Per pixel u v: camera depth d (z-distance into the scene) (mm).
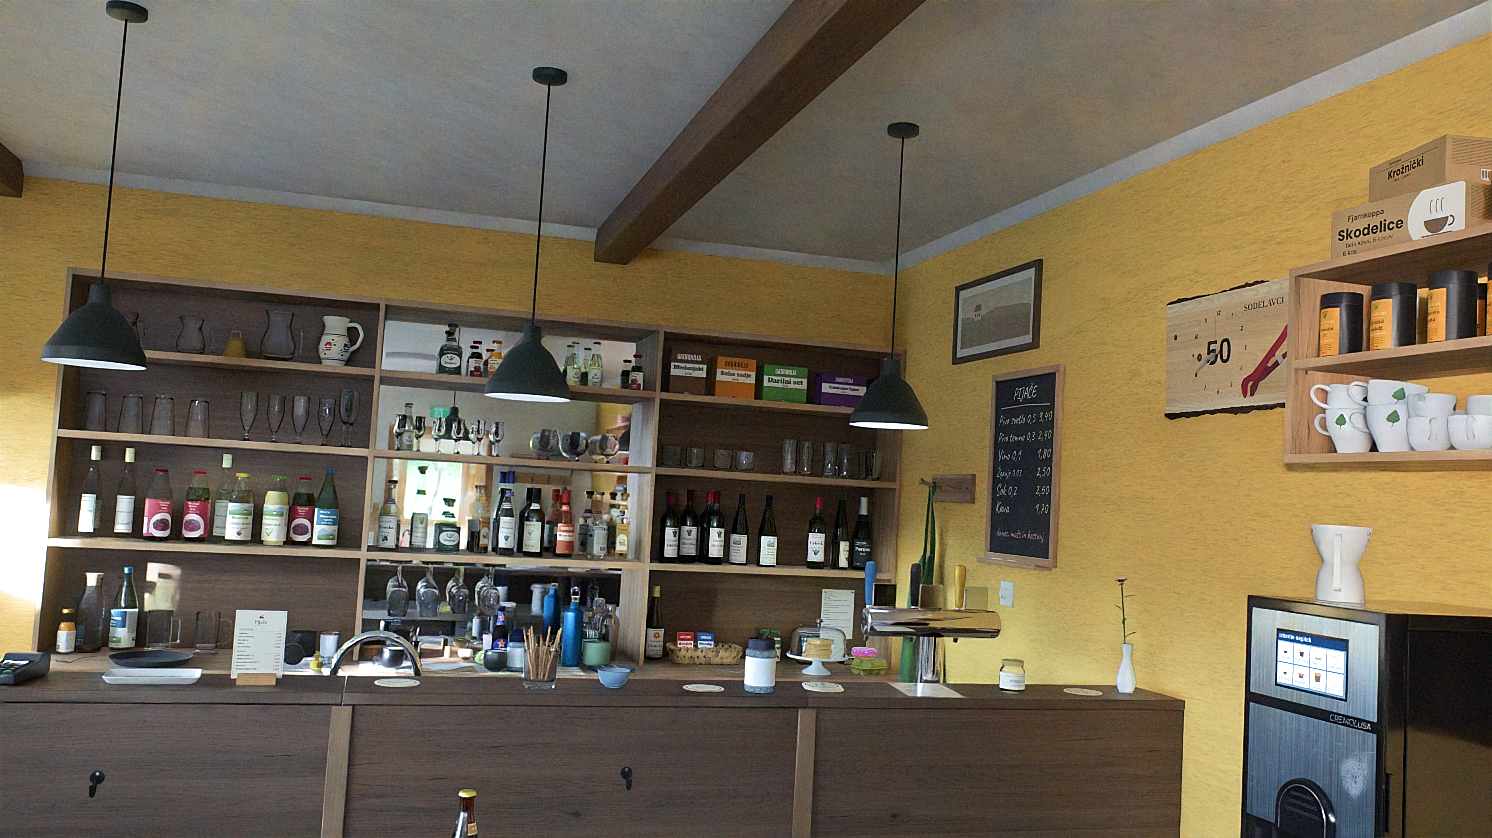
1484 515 2388
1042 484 3976
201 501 4391
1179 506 3304
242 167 4311
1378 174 2439
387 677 2846
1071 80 2986
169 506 4331
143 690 2506
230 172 4393
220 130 3856
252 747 2561
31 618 4372
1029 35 2721
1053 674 3851
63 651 4195
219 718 2546
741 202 4405
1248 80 2918
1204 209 3295
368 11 2802
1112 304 3685
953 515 4606
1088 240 3840
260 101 3530
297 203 4681
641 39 2878
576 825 2747
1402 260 2320
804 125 3463
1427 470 2481
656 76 3127
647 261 5086
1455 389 2475
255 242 4648
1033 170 3783
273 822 2566
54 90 3537
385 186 4471
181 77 3353
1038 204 4103
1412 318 2325
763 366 5068
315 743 2597
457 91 3338
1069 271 3936
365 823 2619
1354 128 2792
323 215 4724
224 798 2541
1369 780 1916
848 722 2945
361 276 4754
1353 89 2804
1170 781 3194
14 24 3017
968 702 3035
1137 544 3475
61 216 4461
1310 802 2019
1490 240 2128
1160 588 3358
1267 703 2145
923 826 2989
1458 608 2151
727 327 5173
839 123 3427
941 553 4680
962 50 2832
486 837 2690
